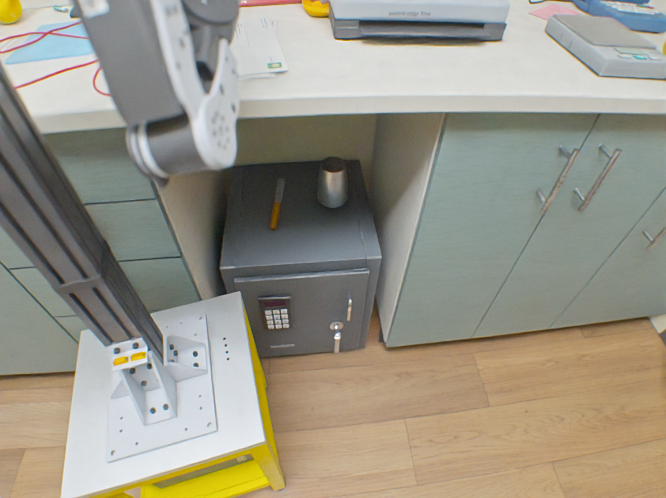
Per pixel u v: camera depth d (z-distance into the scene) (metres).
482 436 1.078
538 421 1.105
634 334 1.300
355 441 1.067
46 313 0.841
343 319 1.068
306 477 1.003
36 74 0.548
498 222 0.775
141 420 0.609
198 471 0.829
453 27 0.630
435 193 0.696
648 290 1.087
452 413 1.122
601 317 1.183
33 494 0.940
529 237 0.824
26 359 0.989
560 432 1.083
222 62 0.331
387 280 1.075
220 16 0.339
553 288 1.004
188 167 0.319
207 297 0.931
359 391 1.162
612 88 0.561
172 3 0.263
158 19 0.251
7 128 0.296
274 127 1.080
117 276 0.494
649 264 0.974
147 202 0.637
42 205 0.347
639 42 0.609
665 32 0.772
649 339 1.287
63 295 0.437
